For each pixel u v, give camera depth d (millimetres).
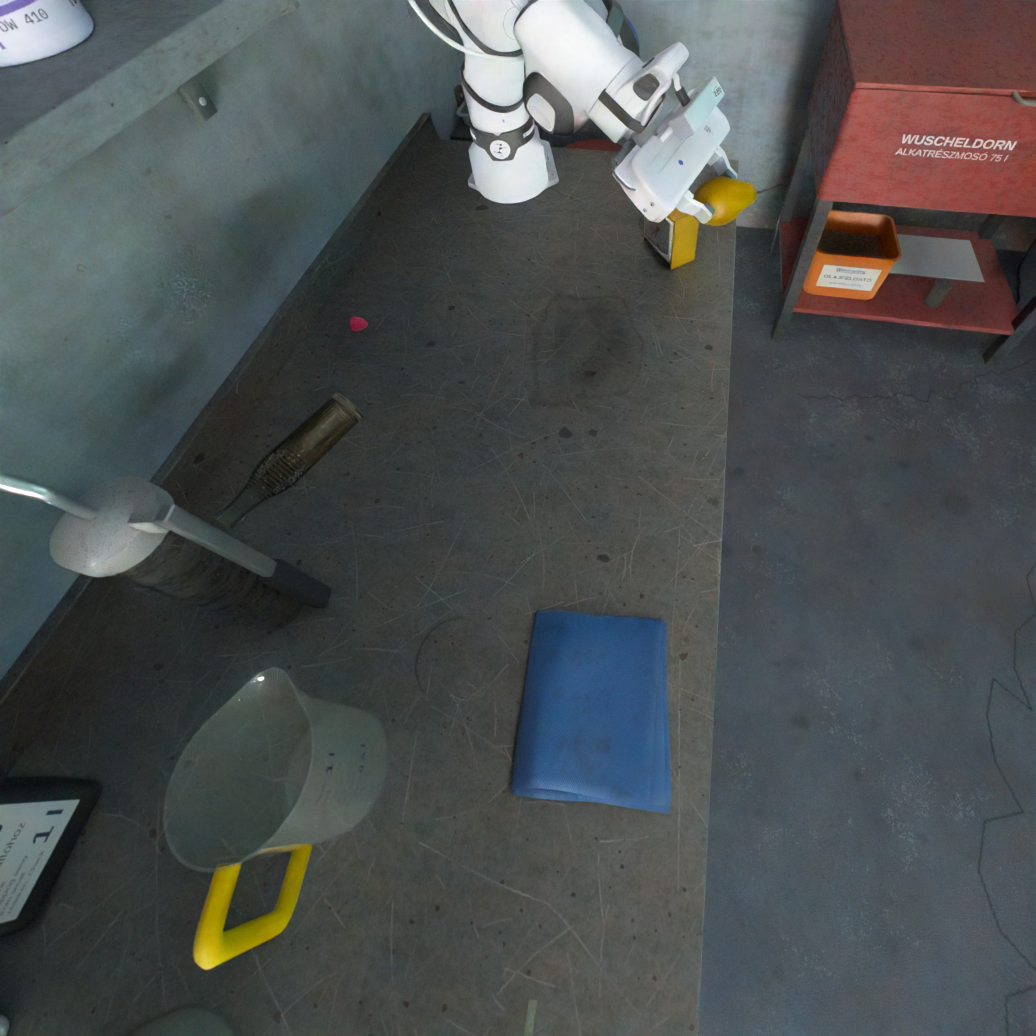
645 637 570
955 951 1025
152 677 570
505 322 861
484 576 620
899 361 1877
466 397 775
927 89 1189
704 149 662
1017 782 1173
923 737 1228
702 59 1838
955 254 1936
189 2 431
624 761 505
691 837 476
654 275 914
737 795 1178
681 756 511
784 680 1307
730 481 1628
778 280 2143
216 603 500
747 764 1211
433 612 599
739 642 1361
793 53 1770
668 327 841
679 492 674
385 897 460
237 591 509
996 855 1103
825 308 1805
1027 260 2159
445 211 1044
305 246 860
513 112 933
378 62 990
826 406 1777
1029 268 2131
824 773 1195
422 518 666
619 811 489
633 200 623
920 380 1825
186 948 447
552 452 715
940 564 1457
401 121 1088
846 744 1225
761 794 1178
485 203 1055
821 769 1200
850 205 2175
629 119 607
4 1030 416
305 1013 422
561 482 688
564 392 773
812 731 1243
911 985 1001
